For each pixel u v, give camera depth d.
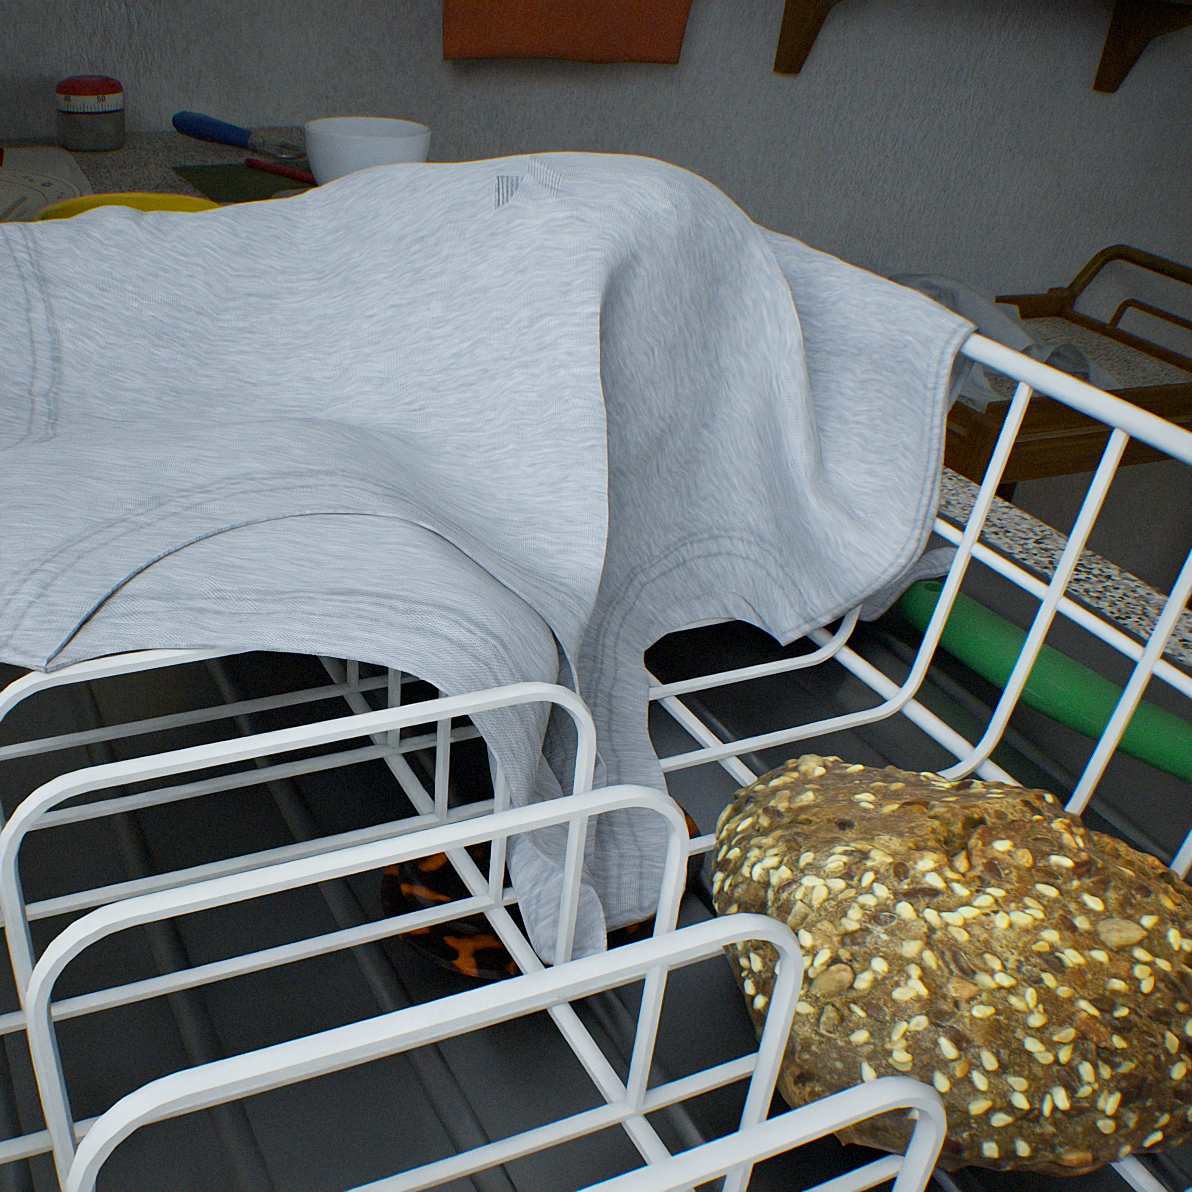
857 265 1.601
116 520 0.247
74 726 0.360
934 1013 0.208
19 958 0.192
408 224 0.332
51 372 0.333
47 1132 0.215
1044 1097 0.205
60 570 0.228
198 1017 0.268
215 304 0.352
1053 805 0.252
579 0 1.176
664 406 0.332
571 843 0.230
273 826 0.327
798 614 0.355
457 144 1.306
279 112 1.217
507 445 0.303
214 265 0.355
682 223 0.304
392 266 0.331
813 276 0.346
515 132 1.323
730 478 0.359
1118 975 0.211
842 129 1.476
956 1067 0.206
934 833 0.237
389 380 0.328
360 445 0.292
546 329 0.296
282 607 0.223
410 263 0.327
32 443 0.306
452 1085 0.256
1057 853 0.227
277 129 1.210
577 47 1.205
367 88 1.237
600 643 0.344
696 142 1.412
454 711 0.202
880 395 0.331
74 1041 0.264
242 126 1.211
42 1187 0.233
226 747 0.189
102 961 0.284
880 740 0.368
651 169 0.310
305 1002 0.277
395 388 0.326
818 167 1.494
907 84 1.475
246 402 0.337
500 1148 0.217
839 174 1.511
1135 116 1.641
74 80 1.054
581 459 0.289
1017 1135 0.206
